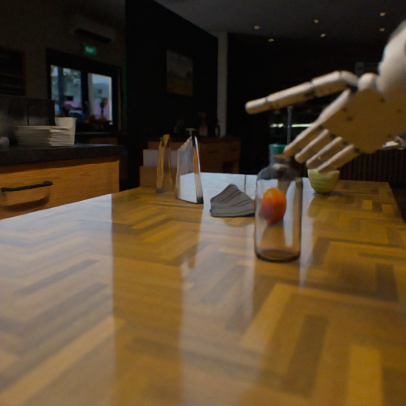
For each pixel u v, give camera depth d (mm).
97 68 7187
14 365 338
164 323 414
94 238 738
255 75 9995
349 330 401
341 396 301
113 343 374
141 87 3174
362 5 6335
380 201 1150
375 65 8820
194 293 491
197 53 4108
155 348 366
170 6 6441
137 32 3079
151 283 522
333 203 1114
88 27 6505
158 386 312
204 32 4241
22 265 589
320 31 7990
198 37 4109
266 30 7935
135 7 3051
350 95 454
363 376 326
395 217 935
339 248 684
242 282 527
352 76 446
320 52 9283
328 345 373
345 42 8958
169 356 353
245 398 298
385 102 437
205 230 802
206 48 4313
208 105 4453
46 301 465
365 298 479
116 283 521
